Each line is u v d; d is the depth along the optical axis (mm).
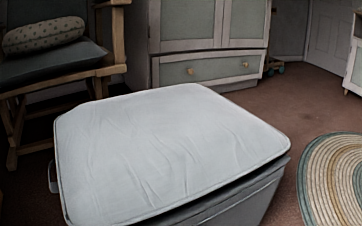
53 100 1368
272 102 1445
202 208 323
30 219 544
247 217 455
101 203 251
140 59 1202
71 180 287
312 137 1066
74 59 708
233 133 377
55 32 654
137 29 1151
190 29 1146
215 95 520
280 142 400
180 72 1244
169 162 309
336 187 716
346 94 1699
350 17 1932
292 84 1832
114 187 266
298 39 2618
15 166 730
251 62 1509
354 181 730
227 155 345
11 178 687
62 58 691
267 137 391
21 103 986
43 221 554
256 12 1324
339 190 698
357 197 644
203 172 319
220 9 1168
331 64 2449
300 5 2350
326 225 562
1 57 867
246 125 400
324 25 2352
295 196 710
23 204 591
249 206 425
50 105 1299
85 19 1017
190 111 431
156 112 421
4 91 603
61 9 900
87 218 238
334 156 901
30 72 624
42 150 883
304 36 2671
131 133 359
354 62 1489
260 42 1456
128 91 1513
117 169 288
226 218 391
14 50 604
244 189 372
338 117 1297
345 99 1634
